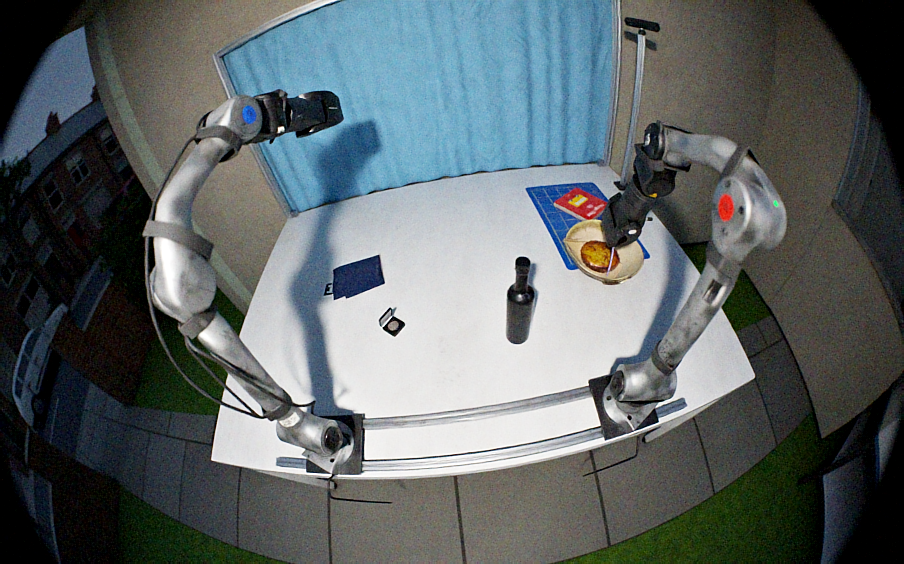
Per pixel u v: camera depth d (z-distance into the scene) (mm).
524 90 902
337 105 506
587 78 849
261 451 574
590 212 899
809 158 564
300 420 427
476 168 1184
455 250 898
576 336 657
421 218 1030
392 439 574
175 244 209
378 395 642
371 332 755
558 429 534
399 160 1121
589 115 978
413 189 1172
